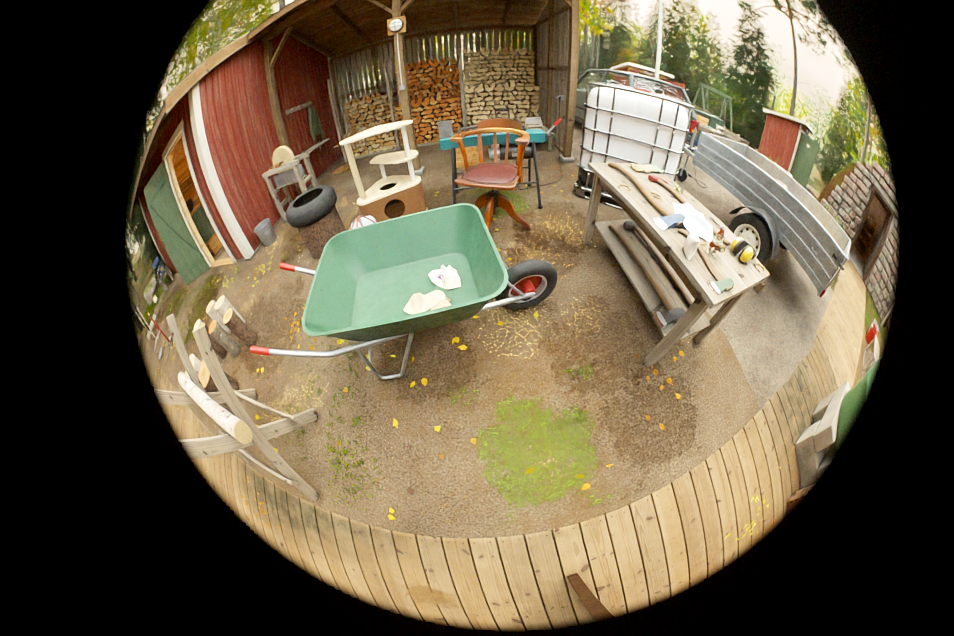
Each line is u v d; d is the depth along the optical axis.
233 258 1.620
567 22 2.285
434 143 4.127
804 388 0.527
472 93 3.667
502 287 0.812
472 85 3.648
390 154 2.049
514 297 1.216
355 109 3.584
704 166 2.012
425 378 1.080
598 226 1.745
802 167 3.155
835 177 1.630
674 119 1.543
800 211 0.905
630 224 1.675
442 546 0.380
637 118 1.705
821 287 0.674
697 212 1.023
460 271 1.194
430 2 2.437
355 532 0.306
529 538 0.445
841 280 1.042
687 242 0.794
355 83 3.550
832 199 1.838
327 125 3.516
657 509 0.448
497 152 2.095
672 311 1.074
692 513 0.341
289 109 2.256
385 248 1.173
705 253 0.793
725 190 2.905
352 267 1.111
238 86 1.035
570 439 0.838
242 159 1.488
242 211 1.588
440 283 1.124
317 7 1.185
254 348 0.563
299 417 0.642
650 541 0.295
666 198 1.180
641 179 1.359
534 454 0.792
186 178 1.539
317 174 3.356
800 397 0.501
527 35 3.619
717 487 0.401
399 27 1.748
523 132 1.675
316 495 0.389
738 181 1.580
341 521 0.330
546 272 1.253
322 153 3.467
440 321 0.879
